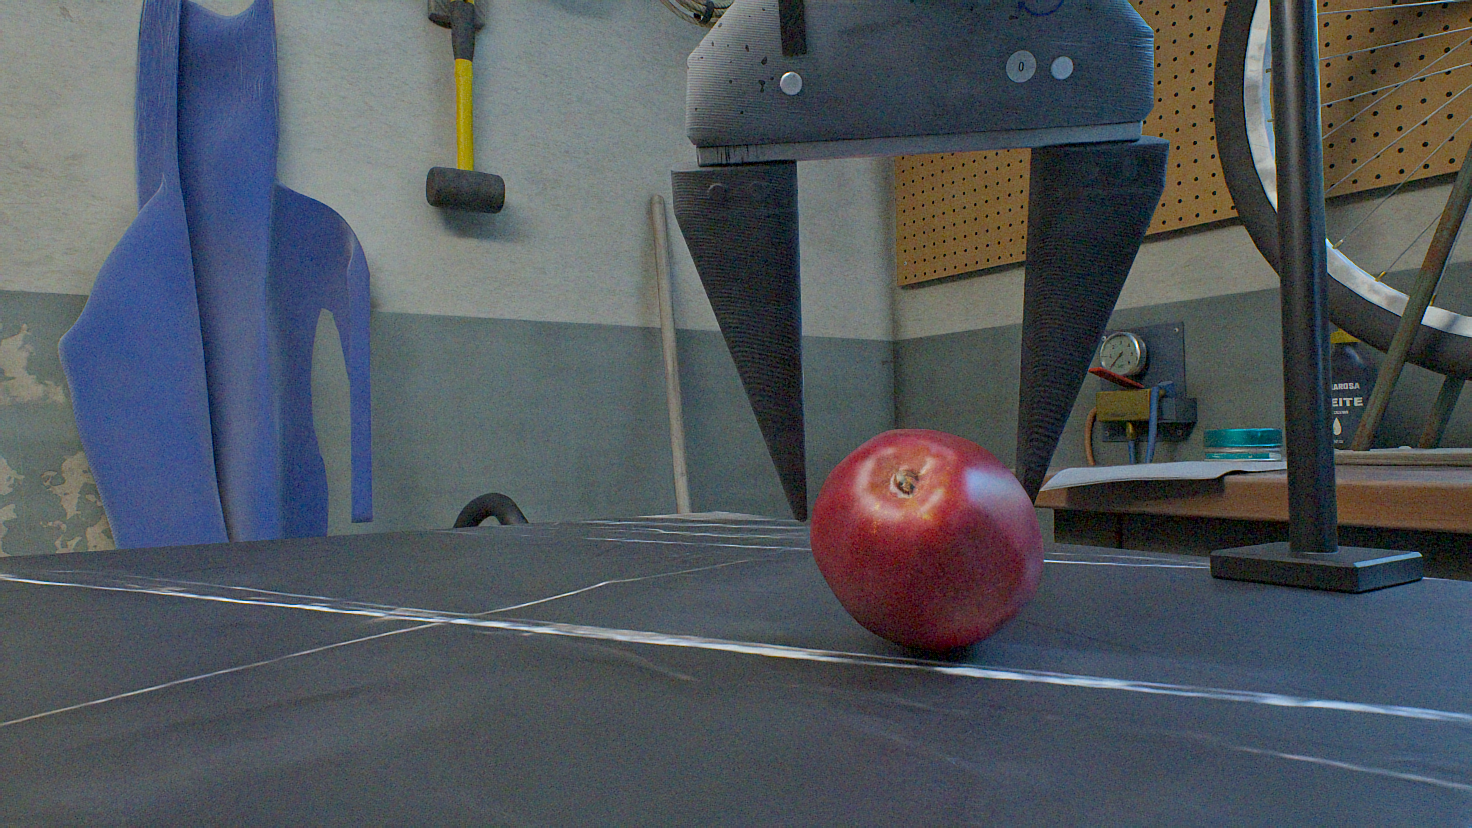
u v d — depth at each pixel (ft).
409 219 4.627
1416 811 0.534
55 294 3.855
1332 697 0.766
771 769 0.619
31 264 3.822
